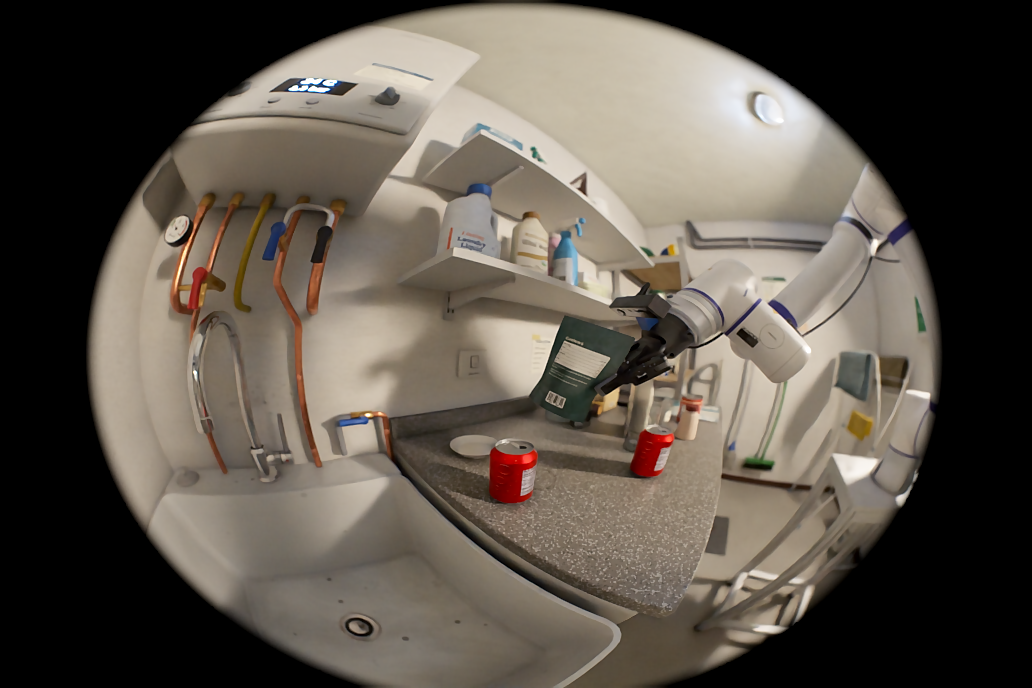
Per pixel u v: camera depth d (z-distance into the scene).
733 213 1.029
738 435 1.230
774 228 0.878
